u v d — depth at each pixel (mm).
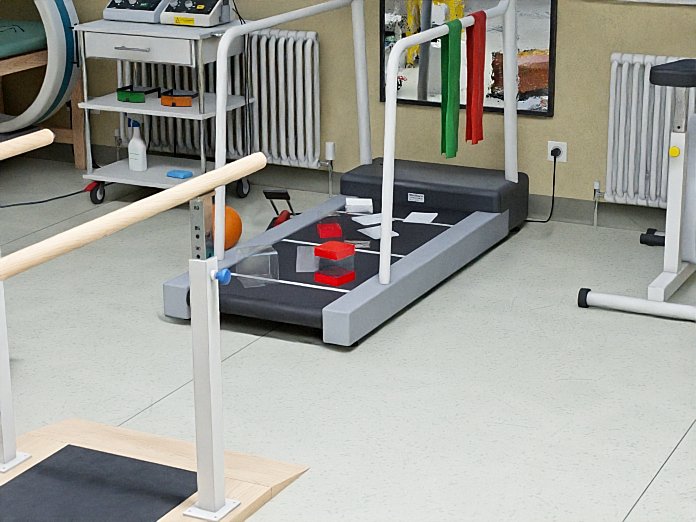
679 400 4616
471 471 4147
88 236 3201
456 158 6686
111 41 6560
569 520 3866
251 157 3801
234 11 6681
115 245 6232
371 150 6522
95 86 7457
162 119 7174
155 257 6068
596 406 4576
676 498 3981
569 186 6483
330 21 6786
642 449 4277
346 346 5078
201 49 6392
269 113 7053
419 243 5736
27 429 4442
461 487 4053
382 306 5188
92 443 4272
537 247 6161
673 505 3942
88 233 3202
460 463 4197
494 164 6612
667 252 5452
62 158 7661
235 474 4072
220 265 5455
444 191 6175
